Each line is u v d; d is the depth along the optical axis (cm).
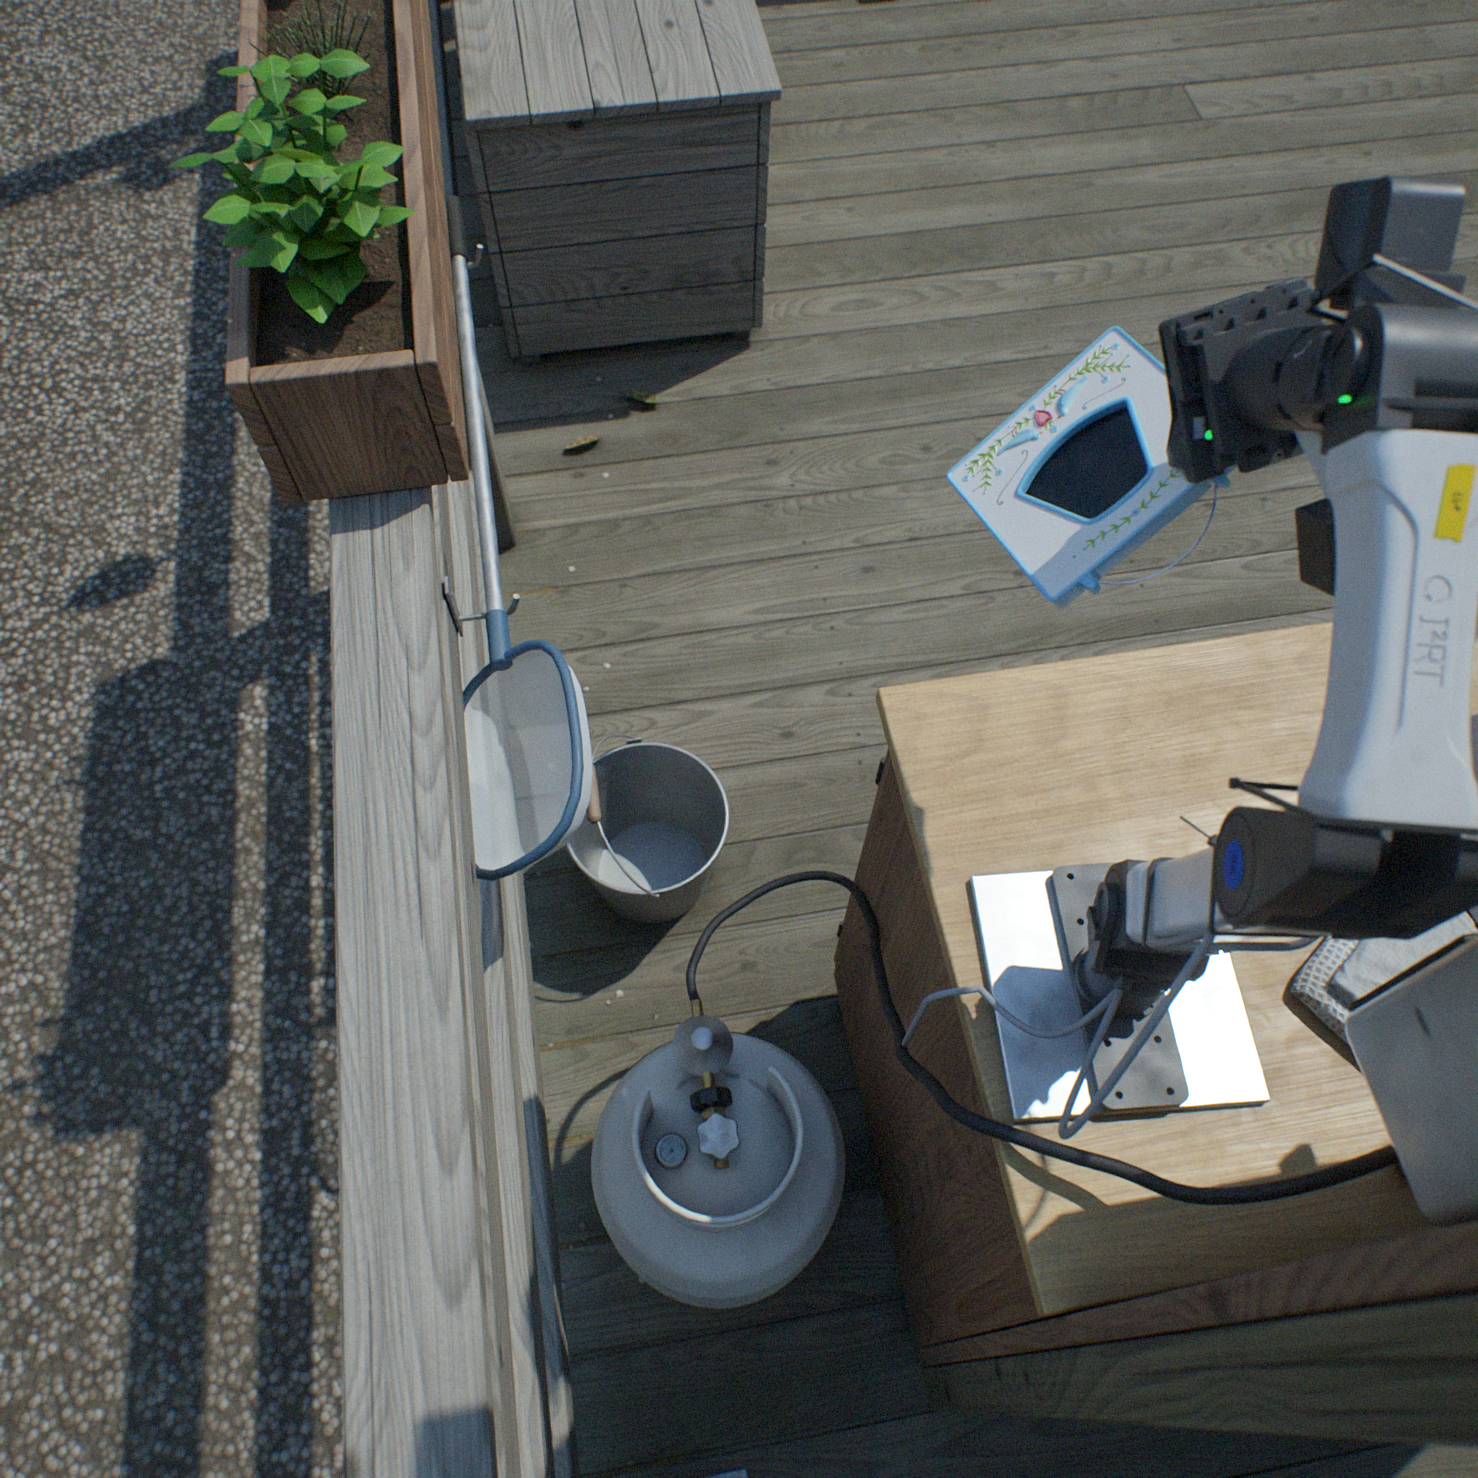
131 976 186.2
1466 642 54.5
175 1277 165.9
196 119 286.4
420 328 100.5
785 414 243.4
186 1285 165.5
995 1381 112.3
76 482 233.0
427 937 90.9
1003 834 105.3
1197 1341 64.1
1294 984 98.0
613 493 233.1
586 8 213.0
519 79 203.0
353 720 99.8
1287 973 99.6
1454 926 99.3
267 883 193.8
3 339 251.0
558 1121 176.4
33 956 187.5
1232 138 287.3
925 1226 135.5
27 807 199.7
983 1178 105.5
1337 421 58.4
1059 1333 89.4
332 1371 160.7
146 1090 178.0
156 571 223.1
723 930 191.1
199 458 236.2
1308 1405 53.0
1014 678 113.0
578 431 240.6
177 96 290.5
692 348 252.0
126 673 212.4
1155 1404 71.7
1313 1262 50.8
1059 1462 156.5
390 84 120.4
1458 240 270.8
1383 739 54.7
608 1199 140.4
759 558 226.0
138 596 220.3
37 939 188.9
